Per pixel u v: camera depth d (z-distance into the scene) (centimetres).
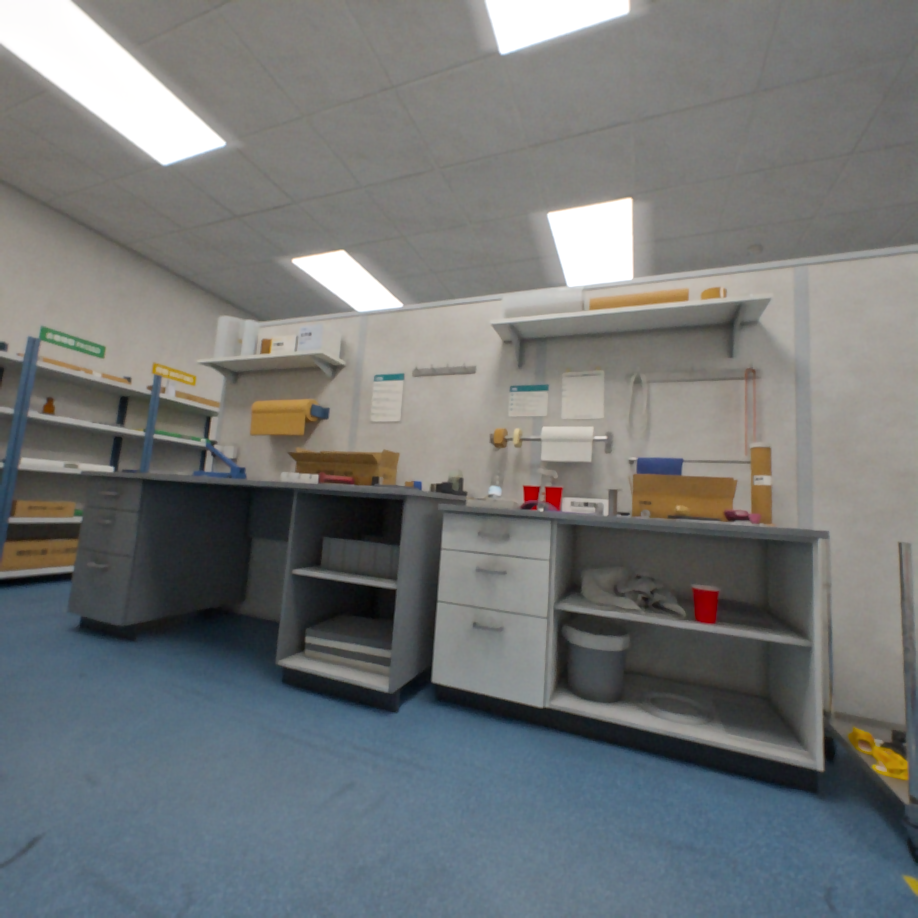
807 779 136.6
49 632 230.6
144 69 235.9
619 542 210.4
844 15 190.5
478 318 253.9
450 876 96.1
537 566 168.0
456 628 176.5
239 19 209.1
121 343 416.4
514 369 241.9
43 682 173.9
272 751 138.0
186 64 233.1
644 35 203.9
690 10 192.6
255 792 118.6
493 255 389.3
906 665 114.1
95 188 336.1
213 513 266.6
